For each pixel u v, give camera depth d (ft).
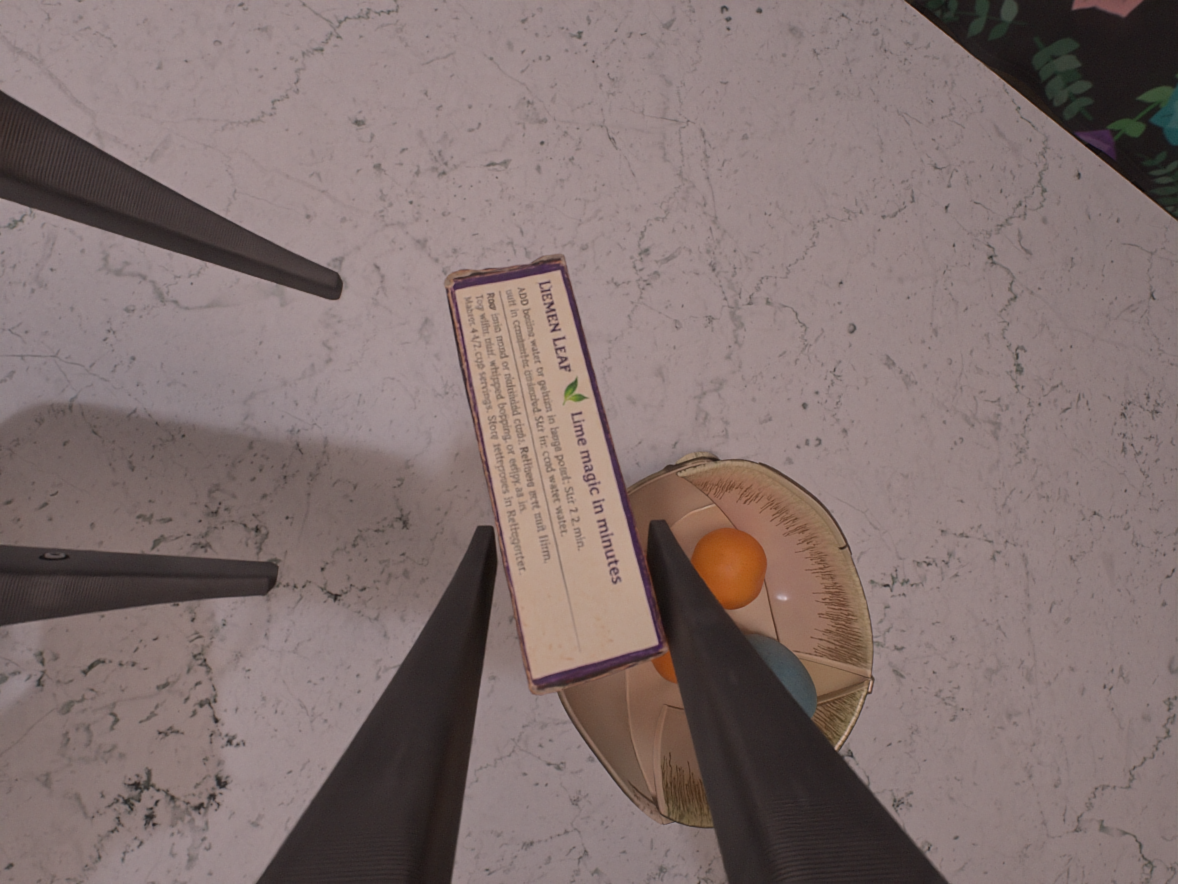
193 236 0.271
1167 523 1.445
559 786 1.194
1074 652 1.380
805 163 1.388
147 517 1.129
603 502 0.298
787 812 0.165
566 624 0.278
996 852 1.312
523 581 0.284
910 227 1.413
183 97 1.203
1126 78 1.337
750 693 0.209
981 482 1.383
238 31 1.230
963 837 1.305
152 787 1.093
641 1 1.364
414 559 1.191
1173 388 1.480
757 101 1.384
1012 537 1.382
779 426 1.324
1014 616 1.366
